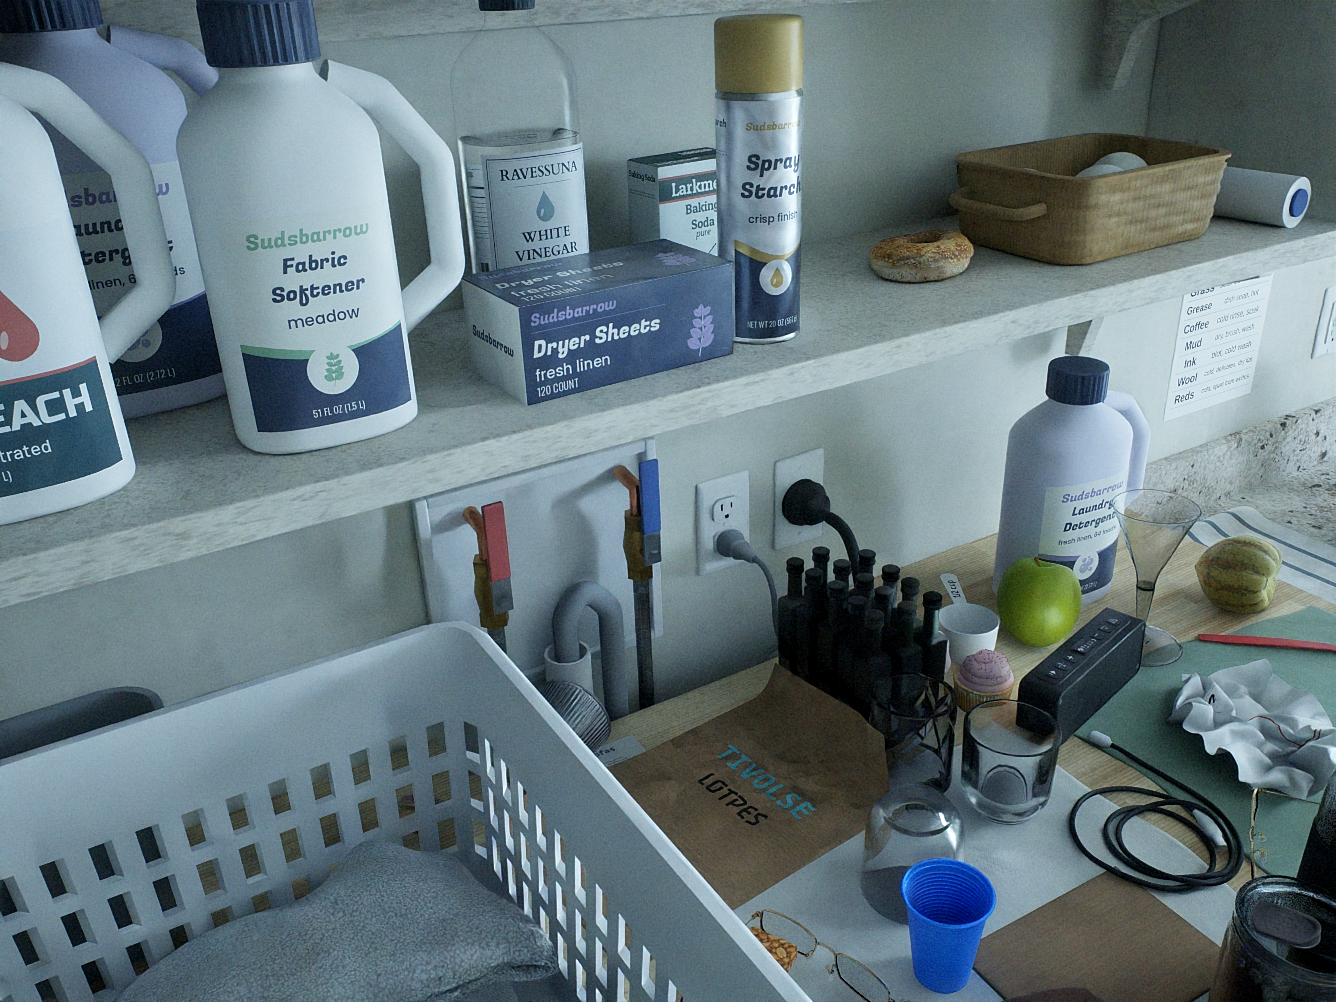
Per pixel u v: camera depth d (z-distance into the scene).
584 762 0.767
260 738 0.873
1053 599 1.266
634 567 1.201
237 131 0.670
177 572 1.000
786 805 1.087
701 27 1.073
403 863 0.876
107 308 0.785
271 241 0.696
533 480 1.139
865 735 1.105
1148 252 1.143
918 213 1.293
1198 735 1.165
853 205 1.241
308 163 0.689
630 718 1.220
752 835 1.053
